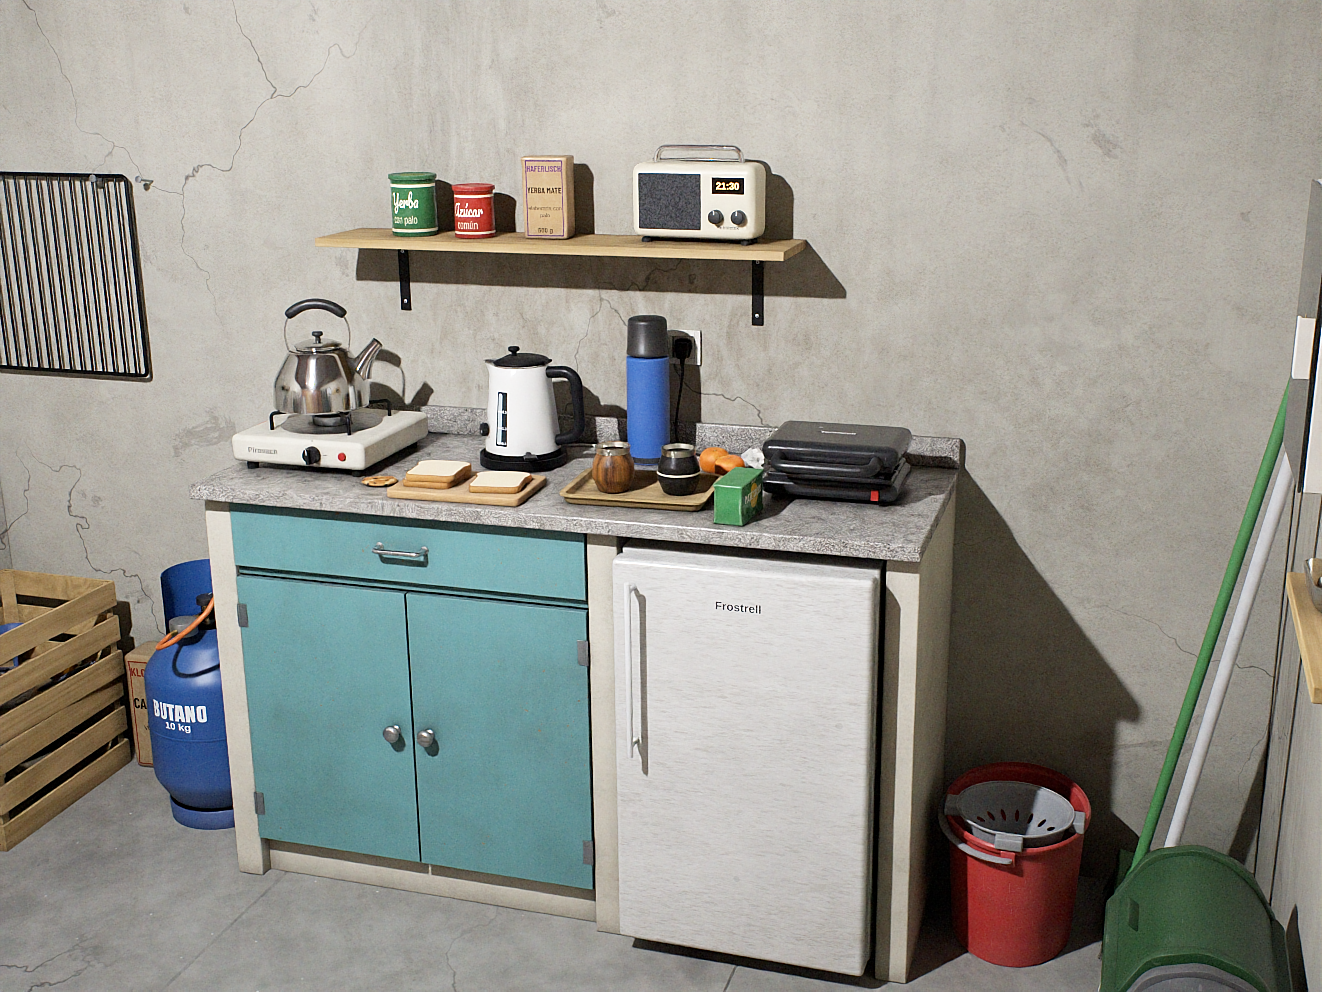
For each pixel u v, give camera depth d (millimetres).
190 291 3543
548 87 3150
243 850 3292
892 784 2784
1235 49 2745
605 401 3298
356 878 3257
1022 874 2862
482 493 2892
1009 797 3040
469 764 3049
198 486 3027
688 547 2806
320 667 3097
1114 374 2957
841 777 2739
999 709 3212
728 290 3148
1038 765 3163
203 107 3405
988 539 3121
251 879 3283
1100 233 2896
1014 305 2980
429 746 3067
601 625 2880
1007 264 2963
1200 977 2071
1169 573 3028
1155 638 3071
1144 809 3174
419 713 3053
